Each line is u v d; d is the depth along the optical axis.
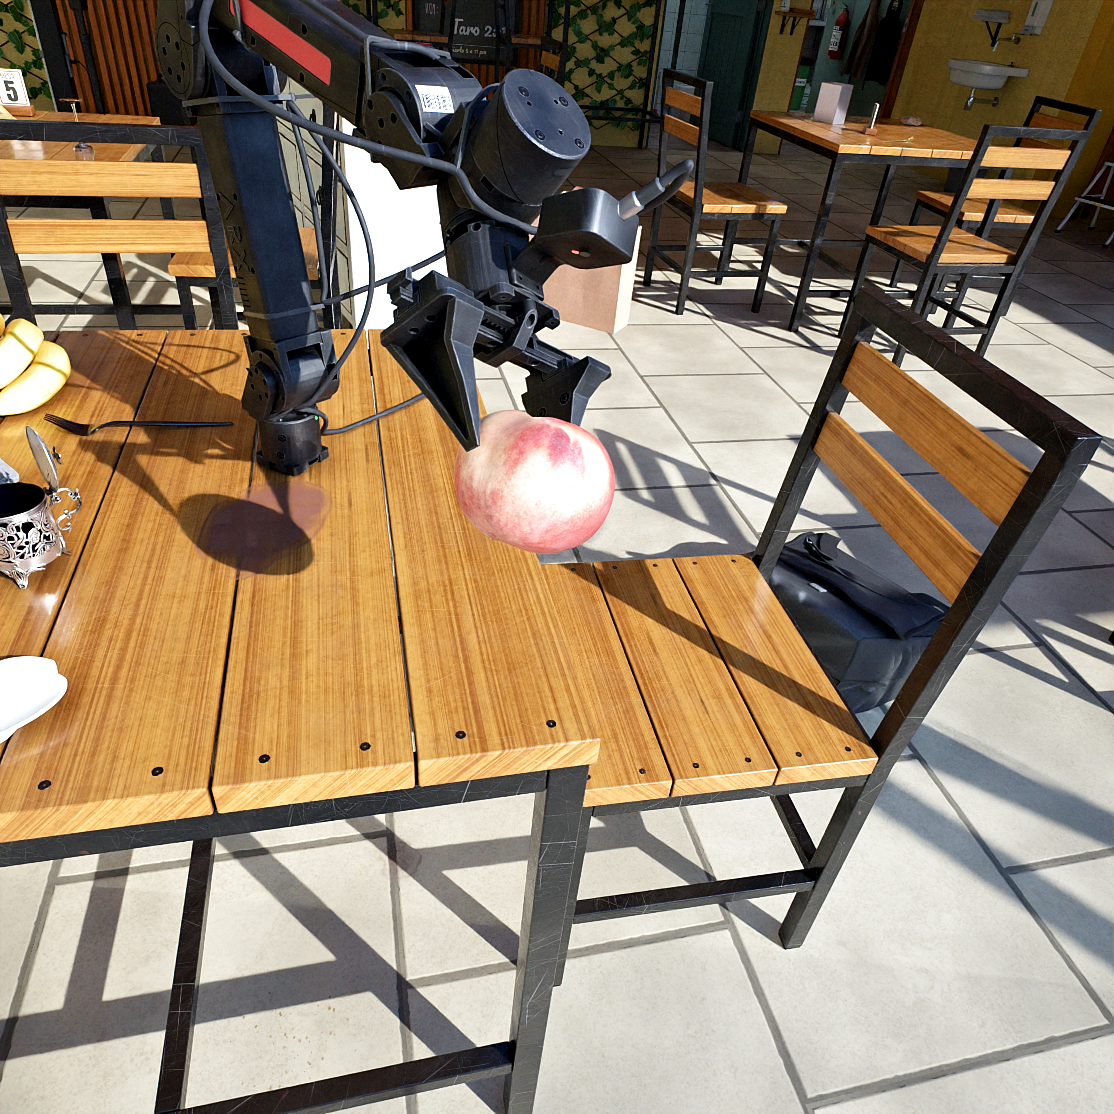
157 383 0.976
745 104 6.783
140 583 0.678
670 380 2.893
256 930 1.173
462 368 0.450
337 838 1.305
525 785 0.601
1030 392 0.783
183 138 1.485
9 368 0.866
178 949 0.973
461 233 0.517
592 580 1.174
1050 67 5.529
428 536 0.766
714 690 1.013
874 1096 1.063
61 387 0.925
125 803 0.512
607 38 6.190
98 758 0.533
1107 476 2.565
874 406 0.998
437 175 0.542
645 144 6.712
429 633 0.657
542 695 0.612
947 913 1.286
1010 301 3.776
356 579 0.706
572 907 1.020
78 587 0.667
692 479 2.334
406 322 0.451
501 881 1.267
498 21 5.765
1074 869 1.372
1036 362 3.351
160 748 0.544
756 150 6.946
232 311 1.658
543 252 0.487
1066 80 5.415
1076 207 5.321
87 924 1.160
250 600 0.672
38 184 1.462
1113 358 3.468
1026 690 1.724
